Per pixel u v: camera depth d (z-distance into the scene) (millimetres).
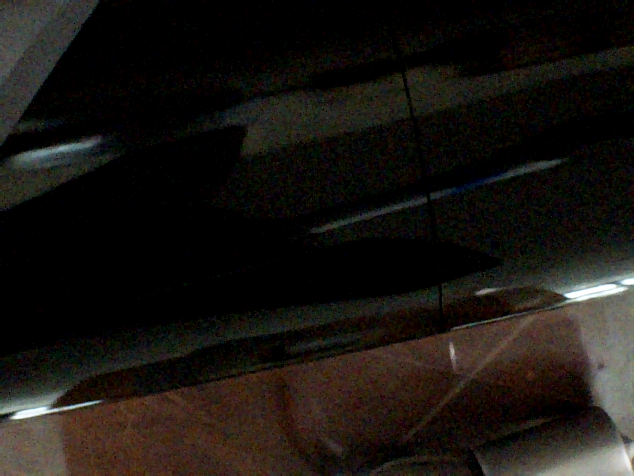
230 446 166
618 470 165
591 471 165
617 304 153
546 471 165
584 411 172
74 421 152
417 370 157
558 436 168
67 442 156
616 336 160
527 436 169
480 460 167
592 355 163
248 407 157
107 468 164
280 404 158
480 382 163
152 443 161
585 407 177
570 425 169
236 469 172
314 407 160
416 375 158
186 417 156
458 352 155
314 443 170
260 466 173
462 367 159
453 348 154
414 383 160
